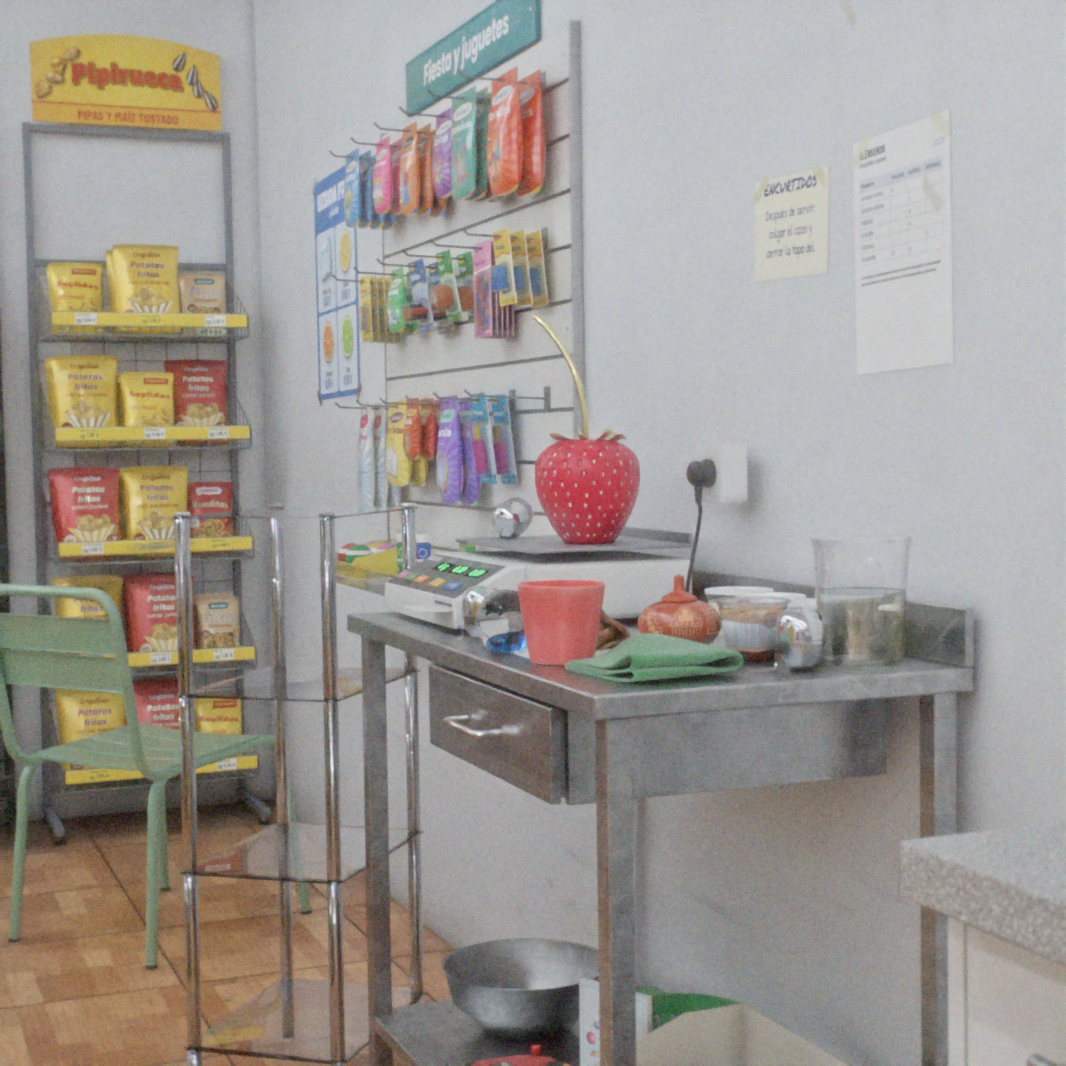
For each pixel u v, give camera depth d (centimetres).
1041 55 188.0
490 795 360.5
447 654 228.3
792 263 238.2
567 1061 253.7
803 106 234.4
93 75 517.6
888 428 217.8
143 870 462.6
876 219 218.5
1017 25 191.6
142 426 496.9
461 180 328.5
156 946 375.7
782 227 240.4
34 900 434.0
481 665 216.0
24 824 397.7
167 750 400.5
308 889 440.0
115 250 504.2
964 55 200.7
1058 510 187.7
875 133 218.4
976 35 198.5
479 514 355.7
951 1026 122.0
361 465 398.2
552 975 278.5
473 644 230.8
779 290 242.0
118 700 510.0
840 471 228.7
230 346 536.3
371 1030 276.1
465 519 363.9
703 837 269.6
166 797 540.1
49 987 364.1
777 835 247.7
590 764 196.7
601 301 299.1
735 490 246.0
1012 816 197.0
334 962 285.0
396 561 388.9
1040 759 192.0
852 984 230.3
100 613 510.5
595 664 199.2
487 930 365.0
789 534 241.6
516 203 330.2
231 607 523.0
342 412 458.7
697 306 265.4
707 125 260.5
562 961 278.4
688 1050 229.3
